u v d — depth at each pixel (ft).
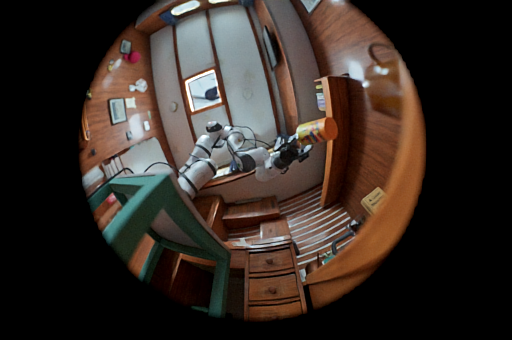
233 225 3.387
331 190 2.546
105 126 1.379
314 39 1.861
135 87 2.487
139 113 2.953
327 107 1.913
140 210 0.277
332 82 1.631
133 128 2.654
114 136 1.770
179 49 3.177
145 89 3.160
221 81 3.829
